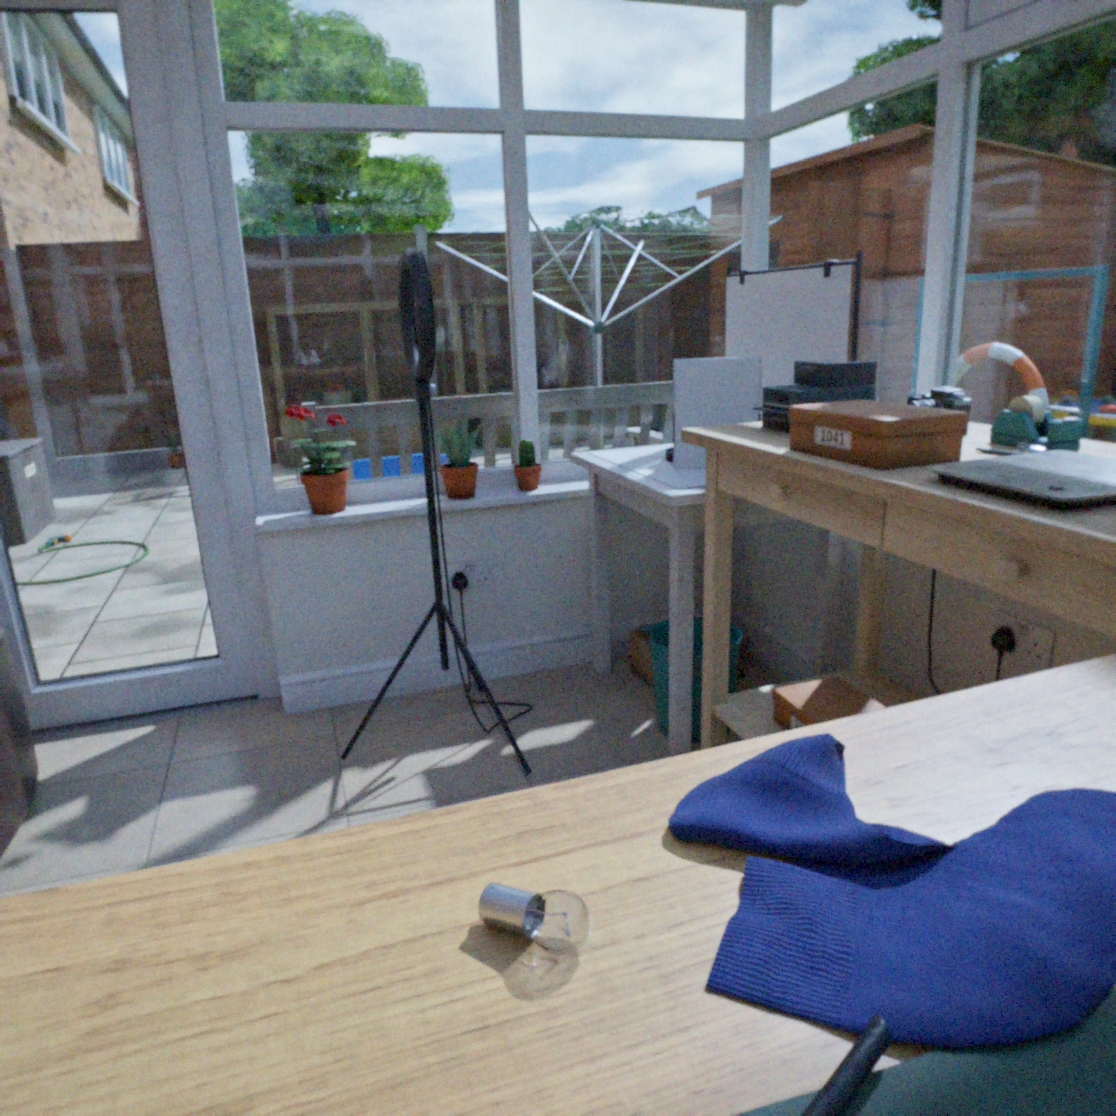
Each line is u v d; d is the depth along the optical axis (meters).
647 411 2.862
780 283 2.161
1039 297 5.912
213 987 0.285
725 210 7.767
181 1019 0.271
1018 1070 0.234
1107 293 6.116
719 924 0.306
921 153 5.351
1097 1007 0.254
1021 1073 0.233
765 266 2.693
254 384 2.292
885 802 0.377
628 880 0.333
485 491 2.548
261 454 2.350
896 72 1.948
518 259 2.432
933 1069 0.237
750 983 0.274
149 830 1.882
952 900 0.305
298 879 0.341
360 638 2.460
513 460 2.787
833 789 0.365
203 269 2.158
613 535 2.638
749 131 2.549
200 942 0.307
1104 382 6.349
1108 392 6.392
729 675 2.136
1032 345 6.011
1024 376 3.270
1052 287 5.927
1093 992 0.256
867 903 0.307
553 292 7.826
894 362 5.885
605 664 2.603
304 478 2.288
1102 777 0.386
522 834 0.366
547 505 2.537
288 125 2.142
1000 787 0.383
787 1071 0.244
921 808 0.371
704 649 1.865
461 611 2.517
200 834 1.862
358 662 2.479
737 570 2.776
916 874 0.318
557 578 2.616
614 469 2.174
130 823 1.911
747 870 0.326
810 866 0.332
